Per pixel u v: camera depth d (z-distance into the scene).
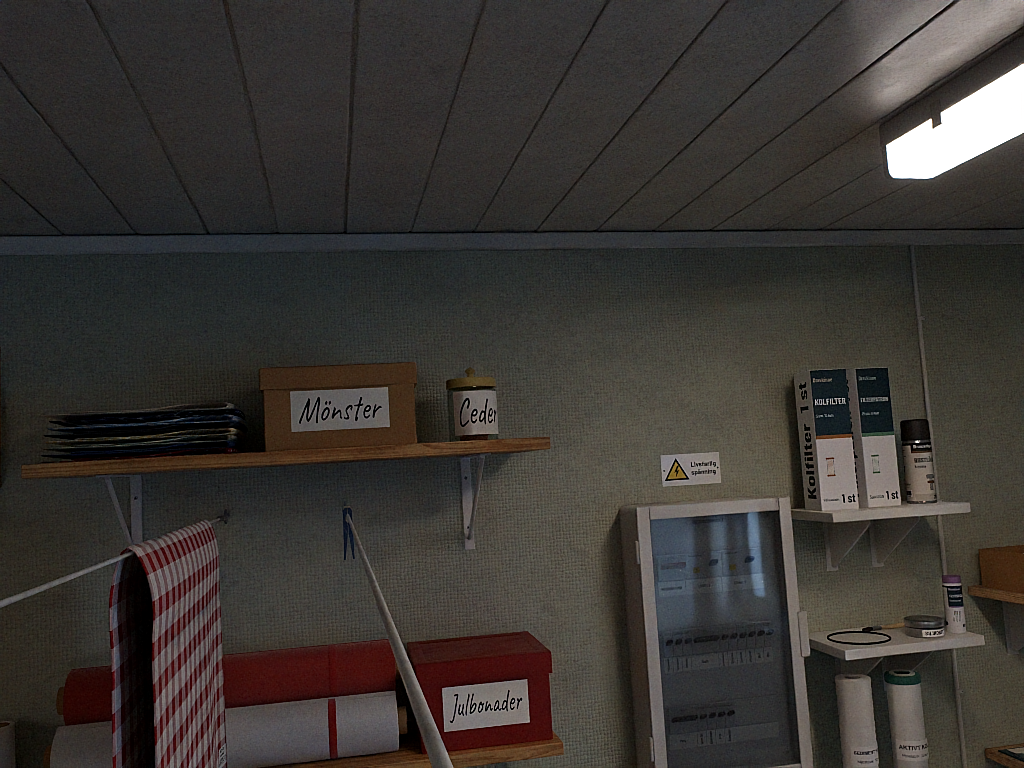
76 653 1.484
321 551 1.576
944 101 1.110
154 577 0.816
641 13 0.891
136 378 1.546
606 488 1.687
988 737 1.787
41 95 0.995
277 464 1.328
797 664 1.619
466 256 1.681
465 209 1.532
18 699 1.461
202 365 1.570
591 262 1.728
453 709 1.394
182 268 1.580
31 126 1.078
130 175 1.267
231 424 1.345
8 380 1.507
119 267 1.560
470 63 0.979
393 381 1.385
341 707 1.380
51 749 1.288
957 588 1.649
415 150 1.235
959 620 1.644
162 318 1.565
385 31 0.897
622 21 0.905
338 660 1.430
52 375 1.521
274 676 1.403
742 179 1.456
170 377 1.557
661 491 1.708
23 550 1.485
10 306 1.519
